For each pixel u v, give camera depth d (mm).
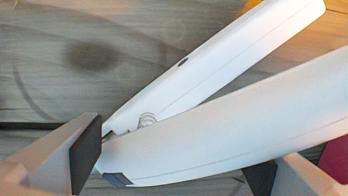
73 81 134
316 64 61
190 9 130
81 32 126
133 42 132
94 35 128
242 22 114
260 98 66
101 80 136
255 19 111
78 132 80
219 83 120
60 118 140
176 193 167
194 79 119
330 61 58
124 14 126
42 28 122
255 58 117
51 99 135
